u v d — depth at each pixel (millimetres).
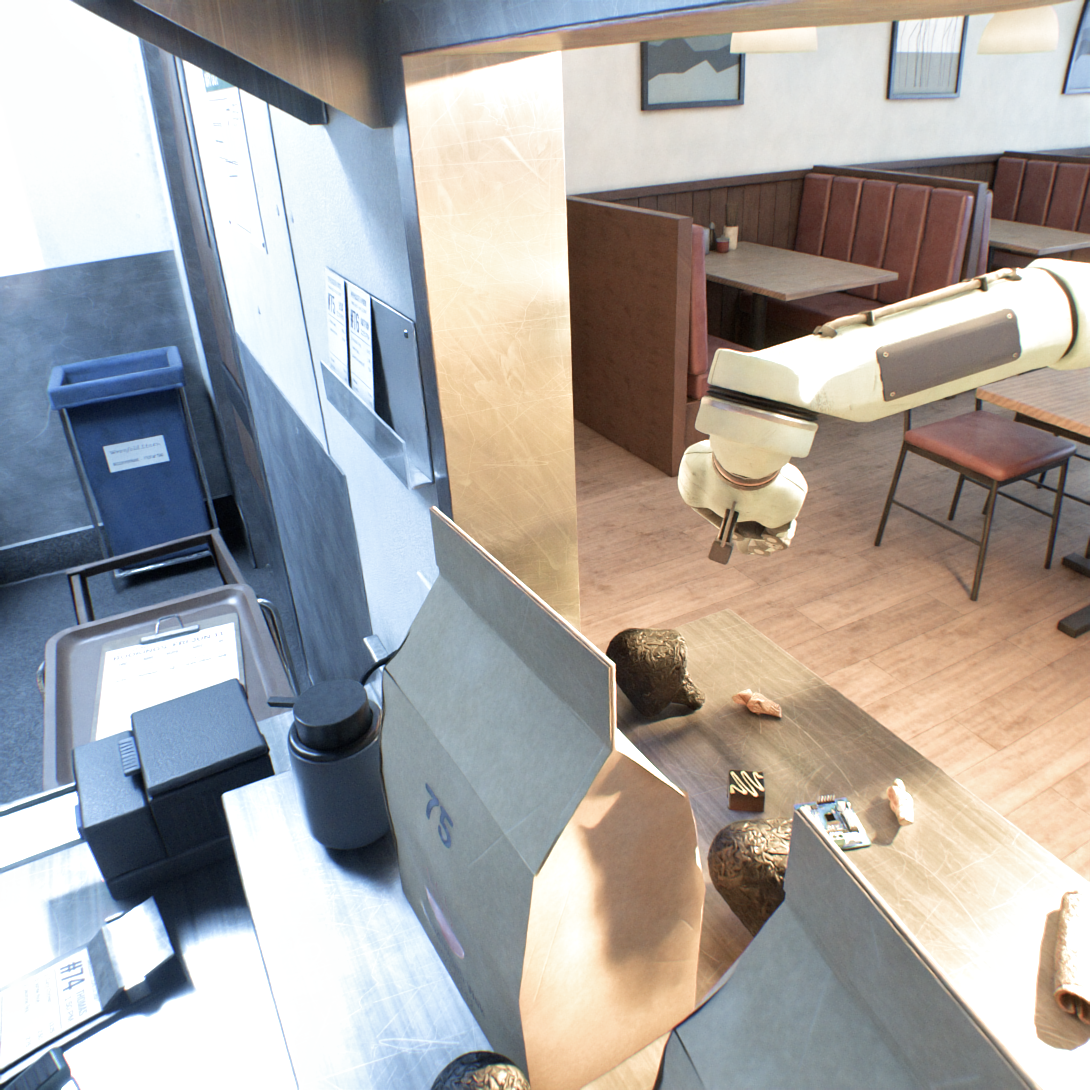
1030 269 626
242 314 1752
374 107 637
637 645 781
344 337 915
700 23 370
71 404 2795
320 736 629
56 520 3235
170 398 2964
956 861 639
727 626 933
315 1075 519
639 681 777
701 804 708
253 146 1187
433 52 540
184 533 3184
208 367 2895
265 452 1984
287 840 695
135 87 2807
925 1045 246
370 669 893
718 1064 311
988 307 605
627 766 412
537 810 418
